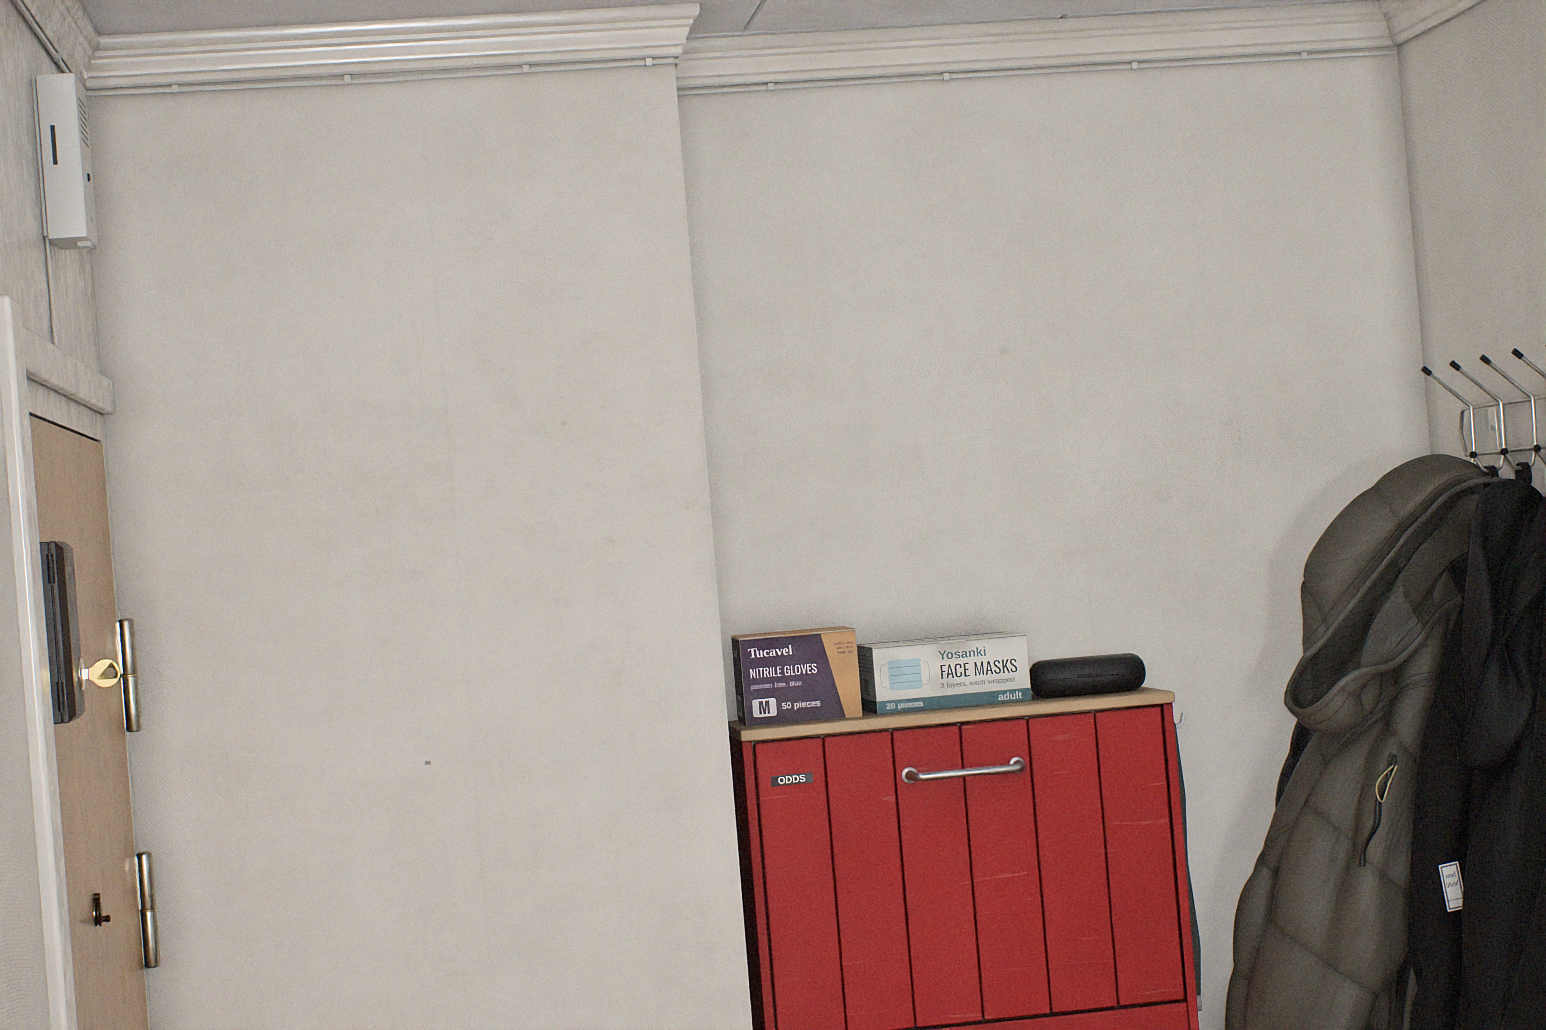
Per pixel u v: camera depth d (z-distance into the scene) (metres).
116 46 3.003
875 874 3.166
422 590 3.063
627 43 3.094
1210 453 3.416
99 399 2.851
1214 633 3.411
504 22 3.059
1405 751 3.099
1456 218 3.311
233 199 3.044
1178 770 3.262
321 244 3.056
